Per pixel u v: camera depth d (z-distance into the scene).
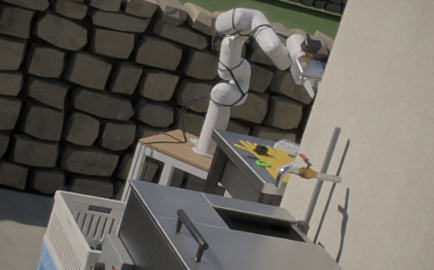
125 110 5.982
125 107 5.984
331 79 3.889
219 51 6.061
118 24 5.843
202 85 6.068
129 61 5.980
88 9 5.856
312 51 4.404
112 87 5.948
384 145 3.486
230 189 4.489
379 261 3.385
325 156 3.707
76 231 4.347
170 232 3.272
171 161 4.812
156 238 3.325
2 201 5.708
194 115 6.107
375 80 3.613
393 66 3.528
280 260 3.320
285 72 6.216
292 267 3.293
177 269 3.128
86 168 6.011
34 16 5.787
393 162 3.420
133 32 5.963
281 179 3.560
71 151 5.983
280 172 3.557
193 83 6.065
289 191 4.017
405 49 3.482
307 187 3.898
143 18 5.910
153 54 5.934
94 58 5.864
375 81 3.612
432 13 3.380
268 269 3.217
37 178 5.953
